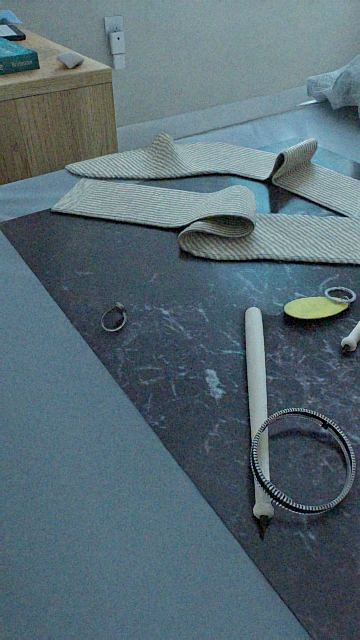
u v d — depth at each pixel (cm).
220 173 56.2
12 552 23.4
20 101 63.8
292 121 70.6
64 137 70.2
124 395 30.6
